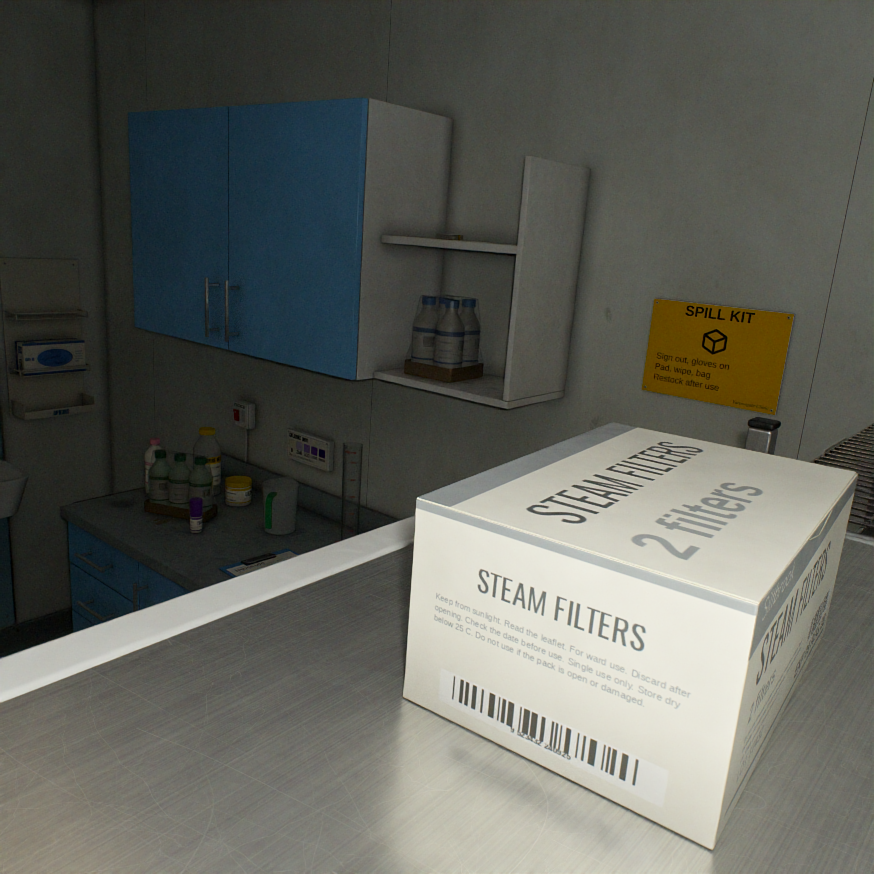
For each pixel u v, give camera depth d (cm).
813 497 42.4
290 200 199.9
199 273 229.8
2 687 39.2
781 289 158.8
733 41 157.7
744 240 162.0
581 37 178.1
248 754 35.6
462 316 197.8
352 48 222.4
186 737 36.4
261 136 203.3
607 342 185.2
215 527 243.2
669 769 32.4
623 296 180.9
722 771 31.1
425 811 32.9
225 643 44.6
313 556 57.1
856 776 37.2
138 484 337.5
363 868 29.8
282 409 267.1
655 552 33.2
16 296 304.4
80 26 301.9
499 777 35.2
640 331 179.5
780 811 34.5
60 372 315.2
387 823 32.1
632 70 171.7
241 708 38.8
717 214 164.6
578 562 33.2
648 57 169.0
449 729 38.4
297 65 237.4
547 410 198.8
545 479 42.1
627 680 32.8
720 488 42.8
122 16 291.9
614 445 50.3
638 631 32.1
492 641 36.6
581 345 189.8
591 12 175.7
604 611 32.9
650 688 32.3
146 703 38.7
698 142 165.0
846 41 145.4
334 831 31.5
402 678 42.4
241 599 49.9
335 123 185.7
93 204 319.8
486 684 37.3
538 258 172.6
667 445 51.3
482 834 31.9
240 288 218.5
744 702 31.0
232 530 241.8
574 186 177.5
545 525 35.4
